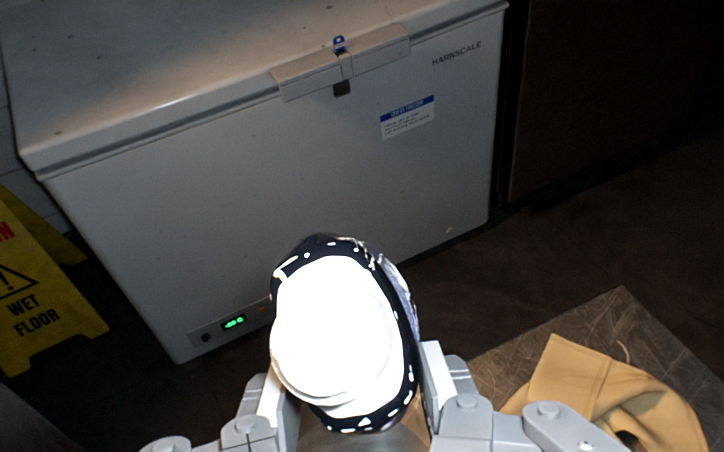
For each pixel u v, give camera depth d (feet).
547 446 0.443
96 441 5.450
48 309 5.845
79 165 3.881
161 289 4.910
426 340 5.725
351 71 4.086
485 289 6.037
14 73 4.242
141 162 4.057
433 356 0.585
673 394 2.114
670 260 6.032
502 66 5.250
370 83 4.465
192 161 4.225
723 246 6.076
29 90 4.082
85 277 6.748
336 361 0.460
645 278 5.925
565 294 5.899
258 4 4.544
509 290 5.998
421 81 4.676
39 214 6.491
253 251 5.089
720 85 7.672
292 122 4.381
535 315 5.779
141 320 6.269
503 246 6.373
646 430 2.040
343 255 0.602
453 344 5.666
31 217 5.951
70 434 5.525
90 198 4.072
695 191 6.583
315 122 4.474
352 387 0.466
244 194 4.629
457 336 5.718
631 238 6.261
